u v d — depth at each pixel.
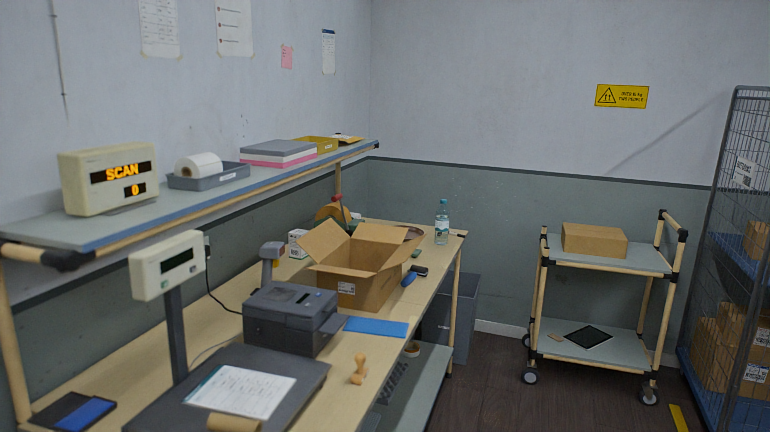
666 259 2.779
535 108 2.791
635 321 2.922
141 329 1.479
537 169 2.873
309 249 1.675
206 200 1.273
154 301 1.517
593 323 3.003
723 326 2.456
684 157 2.621
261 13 1.876
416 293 1.791
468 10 2.768
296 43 2.151
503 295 3.138
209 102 1.652
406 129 3.057
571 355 2.597
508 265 3.077
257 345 1.386
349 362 1.356
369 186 3.234
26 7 1.055
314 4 2.265
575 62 2.667
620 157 2.718
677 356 2.793
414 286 1.849
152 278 1.023
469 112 2.911
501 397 2.586
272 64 1.990
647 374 2.505
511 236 3.024
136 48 1.341
